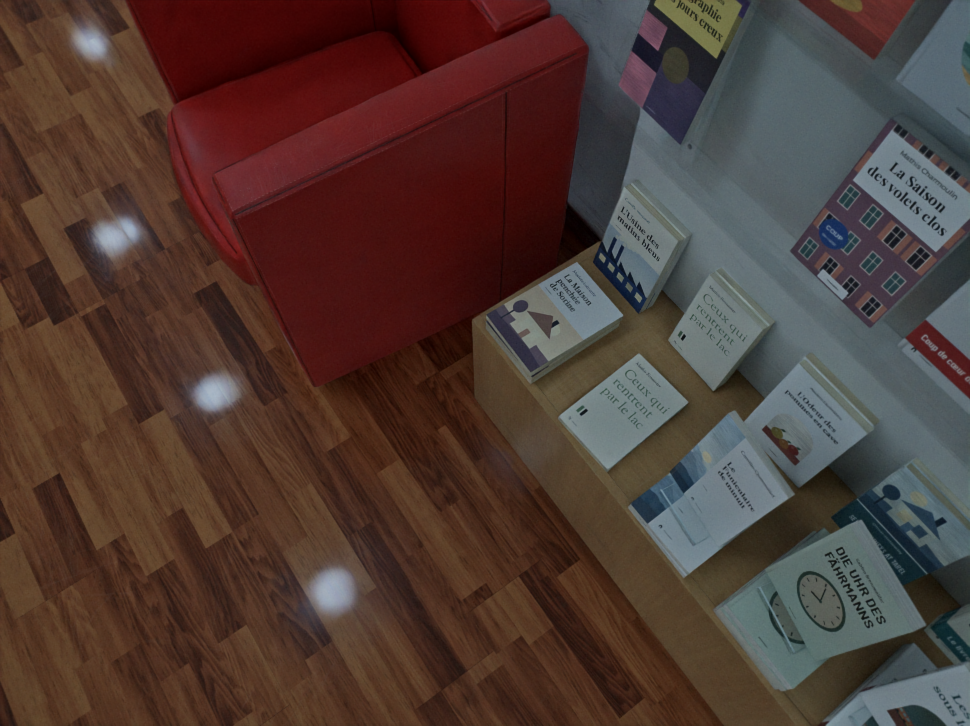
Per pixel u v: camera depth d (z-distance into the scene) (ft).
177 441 5.714
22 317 6.186
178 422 5.782
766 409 4.136
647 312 4.706
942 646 3.807
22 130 7.072
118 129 7.080
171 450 5.682
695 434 4.349
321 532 5.410
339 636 5.100
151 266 6.407
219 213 4.913
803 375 3.810
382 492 5.541
